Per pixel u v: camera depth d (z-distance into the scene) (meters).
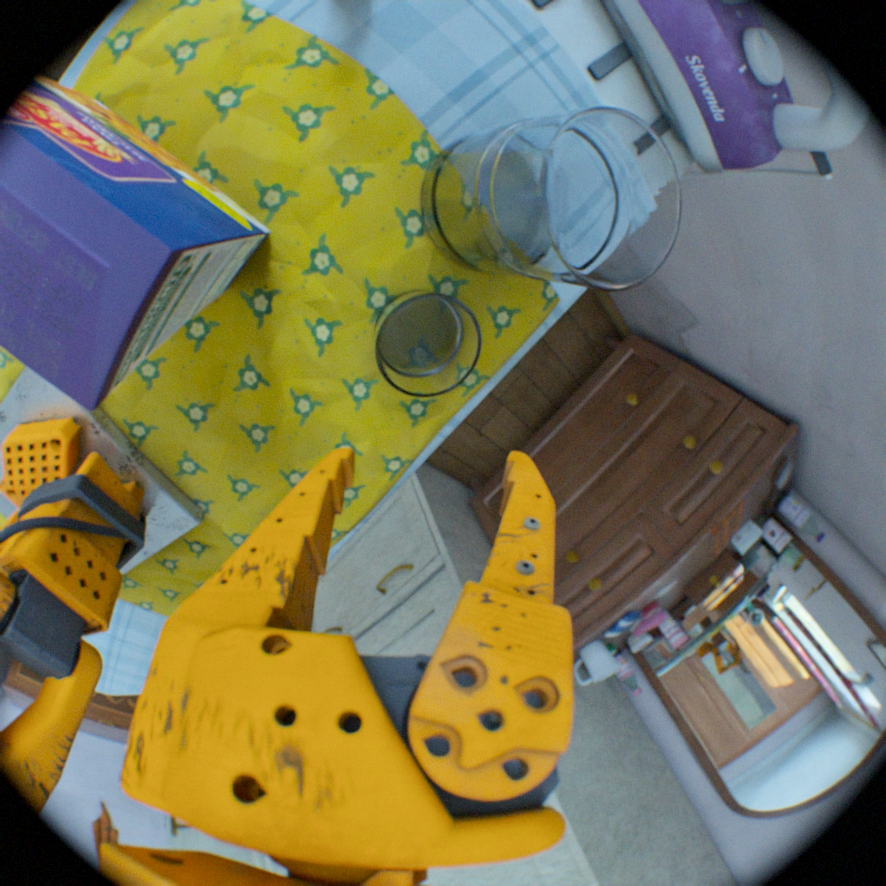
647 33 0.110
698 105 0.134
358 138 0.133
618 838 0.399
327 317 0.180
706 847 0.442
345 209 0.152
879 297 0.235
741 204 0.364
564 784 0.479
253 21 0.080
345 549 1.295
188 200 0.072
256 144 0.120
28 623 0.065
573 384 1.383
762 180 0.293
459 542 1.037
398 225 0.164
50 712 0.062
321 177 0.139
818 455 0.626
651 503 0.863
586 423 1.138
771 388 0.664
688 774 0.683
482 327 0.209
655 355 1.045
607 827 0.417
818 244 0.286
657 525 0.825
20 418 0.125
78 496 0.107
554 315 0.220
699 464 0.806
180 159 0.111
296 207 0.144
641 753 0.713
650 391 1.008
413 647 0.875
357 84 0.116
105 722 1.123
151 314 0.056
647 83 0.149
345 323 0.184
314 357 0.189
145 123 0.092
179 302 0.074
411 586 0.966
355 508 0.256
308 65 0.104
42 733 0.053
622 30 0.118
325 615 1.205
